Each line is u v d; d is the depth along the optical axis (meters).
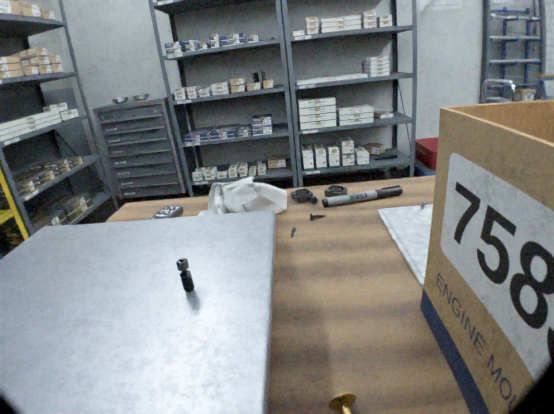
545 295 0.114
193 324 0.181
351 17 2.111
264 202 0.459
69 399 0.135
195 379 0.145
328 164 2.620
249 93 2.339
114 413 0.128
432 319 0.243
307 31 2.166
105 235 0.306
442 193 0.215
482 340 0.167
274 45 2.430
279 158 2.704
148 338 0.173
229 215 0.315
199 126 2.921
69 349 0.168
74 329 0.183
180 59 2.583
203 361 0.155
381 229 0.410
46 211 2.109
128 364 0.156
